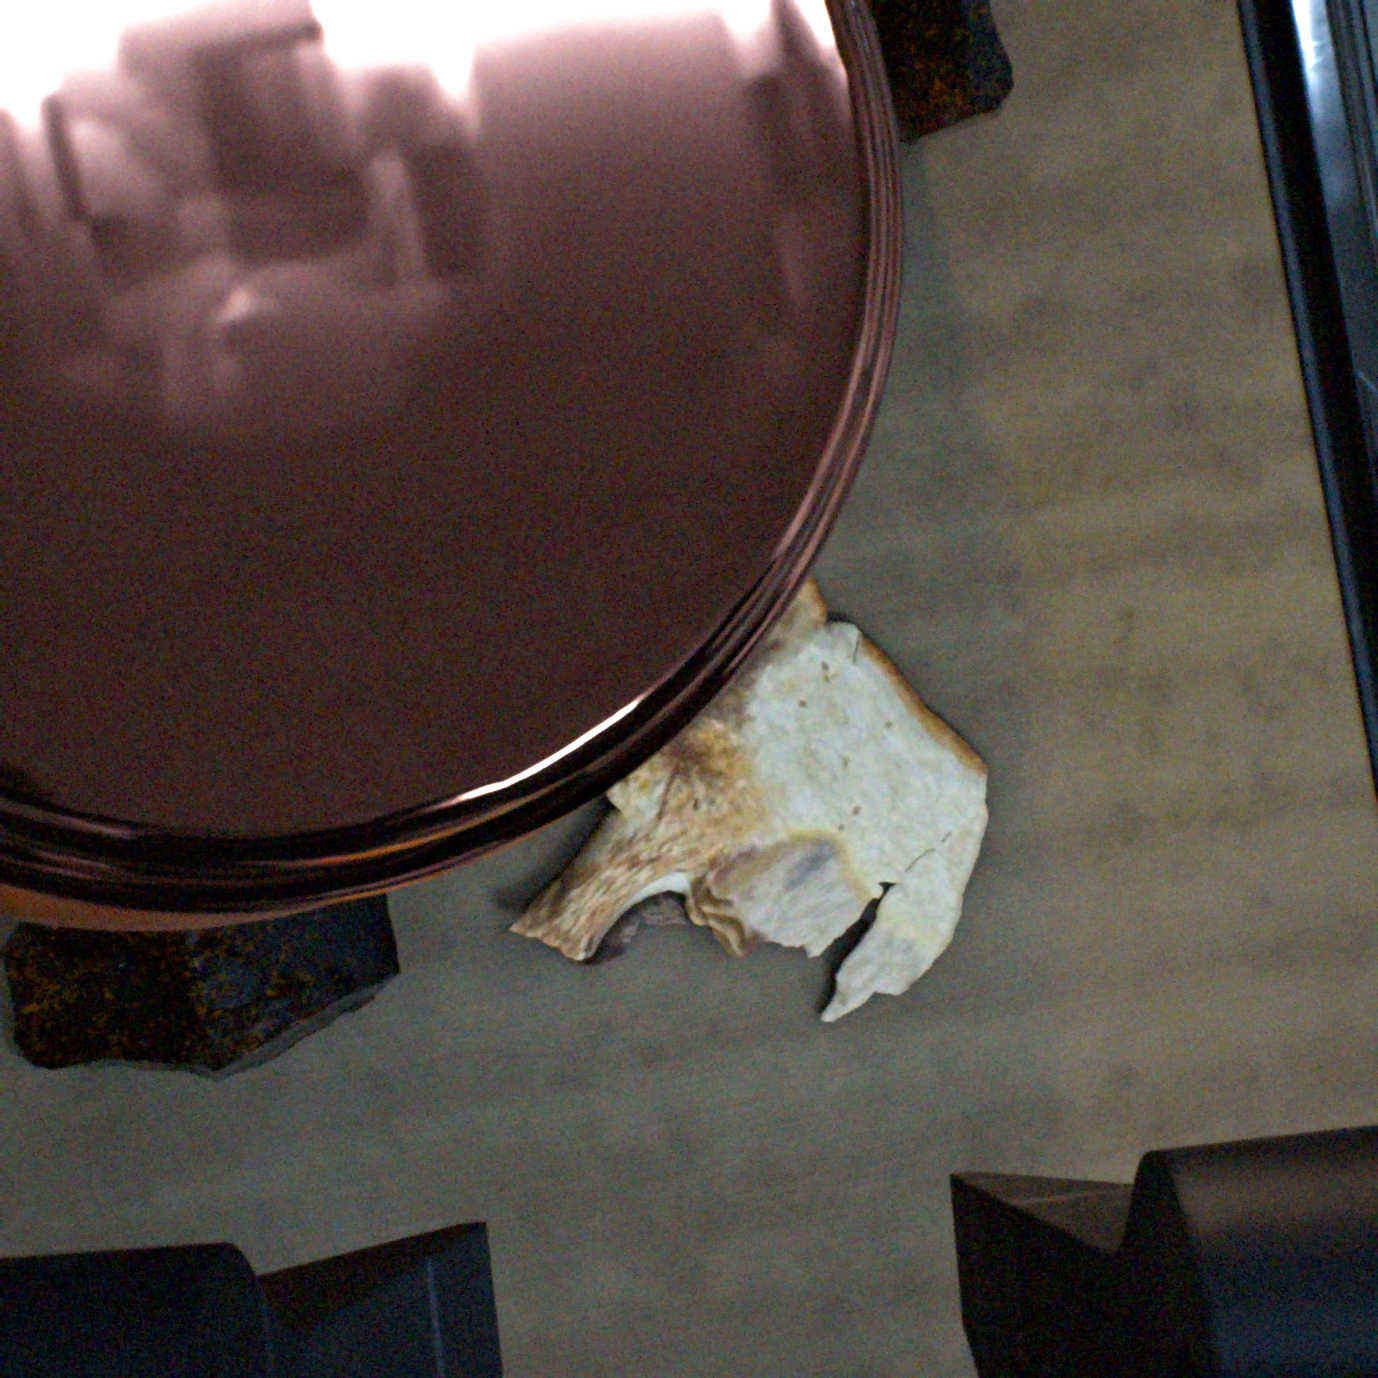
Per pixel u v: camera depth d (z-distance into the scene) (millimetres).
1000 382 431
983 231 430
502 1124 428
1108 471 434
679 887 426
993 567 433
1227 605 438
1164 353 434
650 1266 433
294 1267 235
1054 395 433
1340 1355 178
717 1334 435
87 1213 421
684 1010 431
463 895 426
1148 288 434
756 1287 435
